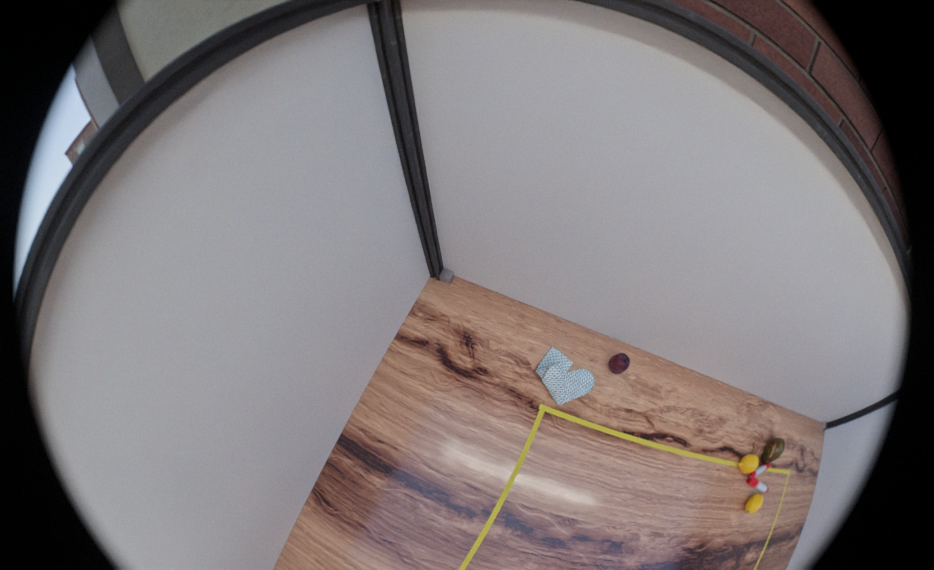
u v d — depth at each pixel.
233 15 0.287
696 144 0.213
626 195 0.326
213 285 0.201
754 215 0.219
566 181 0.359
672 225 0.318
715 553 0.274
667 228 0.327
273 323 0.298
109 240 0.082
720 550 0.273
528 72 0.251
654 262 0.390
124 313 0.105
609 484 0.470
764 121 0.132
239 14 0.288
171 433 0.155
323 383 0.443
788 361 0.326
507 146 0.356
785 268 0.225
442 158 0.426
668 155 0.246
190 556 0.120
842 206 0.092
